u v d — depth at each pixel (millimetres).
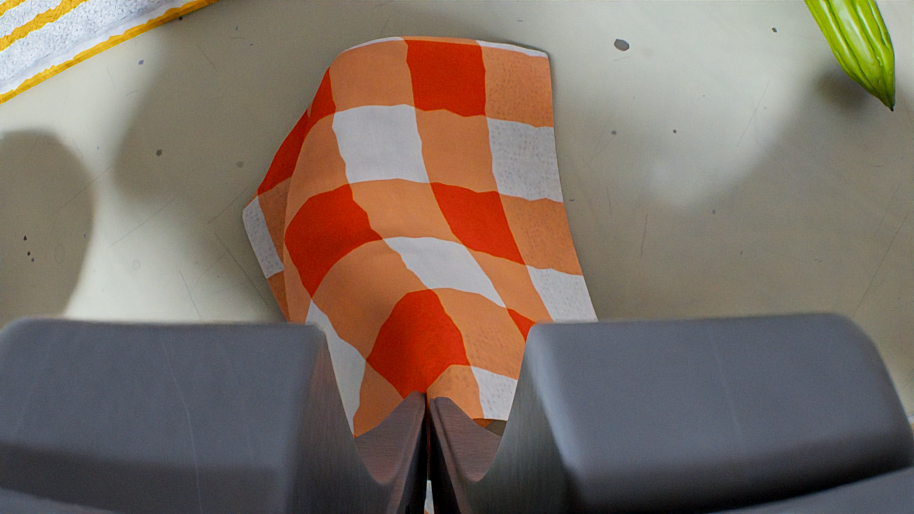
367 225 182
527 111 234
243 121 242
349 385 170
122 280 236
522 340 166
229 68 245
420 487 112
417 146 211
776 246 232
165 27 249
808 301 230
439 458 98
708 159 237
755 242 233
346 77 208
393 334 154
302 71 244
